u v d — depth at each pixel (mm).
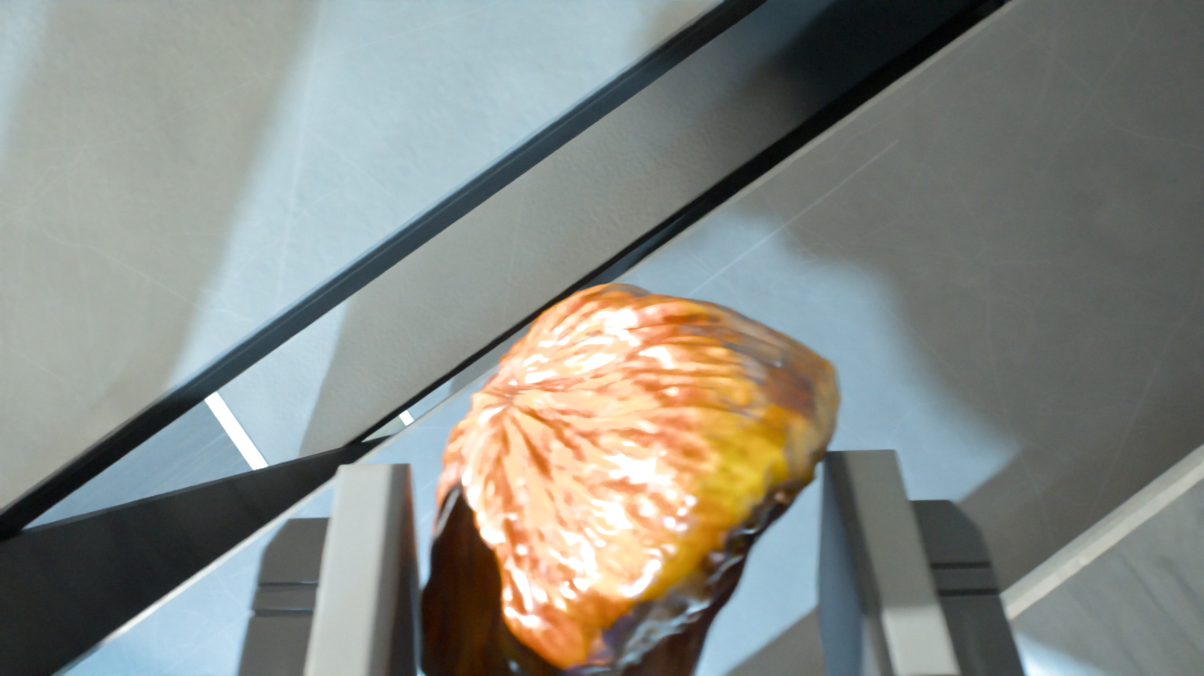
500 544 185
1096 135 329
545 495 178
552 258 735
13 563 373
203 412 1249
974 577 182
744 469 169
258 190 357
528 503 182
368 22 356
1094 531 281
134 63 359
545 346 192
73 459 359
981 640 174
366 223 356
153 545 454
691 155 732
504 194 736
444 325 738
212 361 358
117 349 359
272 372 741
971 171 330
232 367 375
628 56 353
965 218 330
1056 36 329
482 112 355
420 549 335
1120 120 329
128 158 359
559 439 182
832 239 331
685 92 733
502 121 355
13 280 360
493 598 184
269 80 357
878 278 331
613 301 191
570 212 735
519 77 355
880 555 179
